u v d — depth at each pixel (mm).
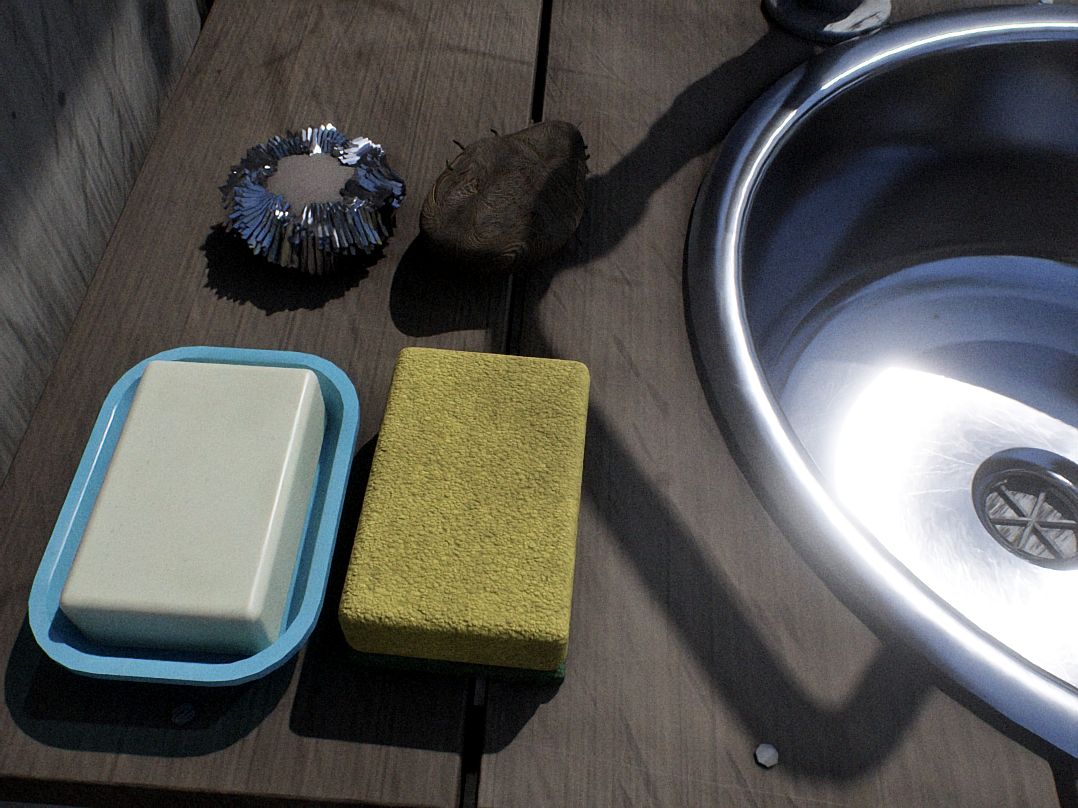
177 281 396
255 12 503
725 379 364
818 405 539
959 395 550
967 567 489
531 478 303
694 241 405
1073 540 519
